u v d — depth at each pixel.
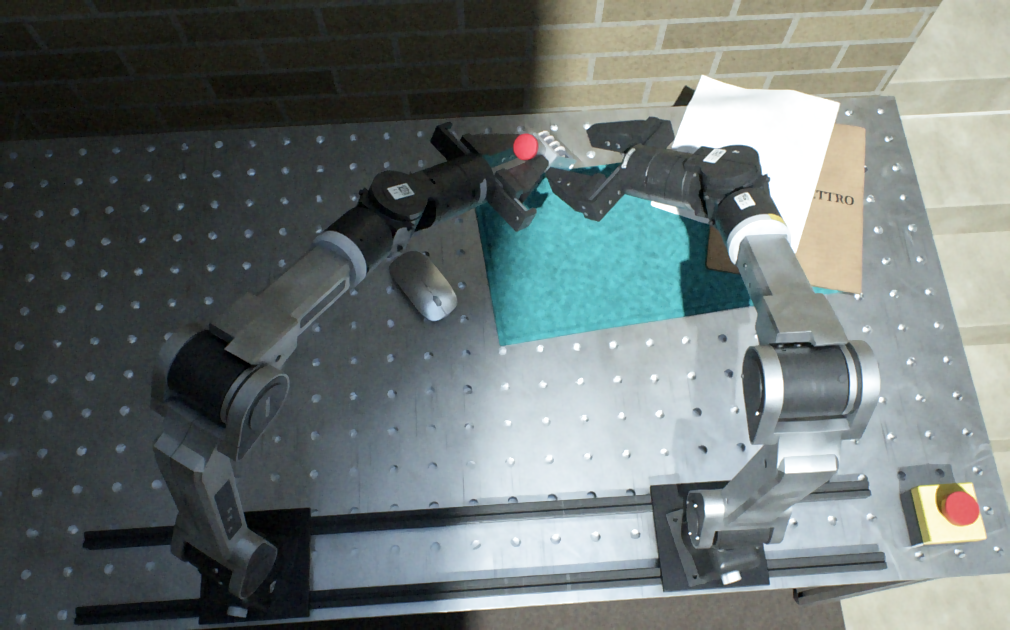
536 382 1.146
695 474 1.104
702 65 1.541
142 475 1.096
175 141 1.277
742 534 0.910
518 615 1.737
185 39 1.390
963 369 1.159
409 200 0.843
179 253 1.210
